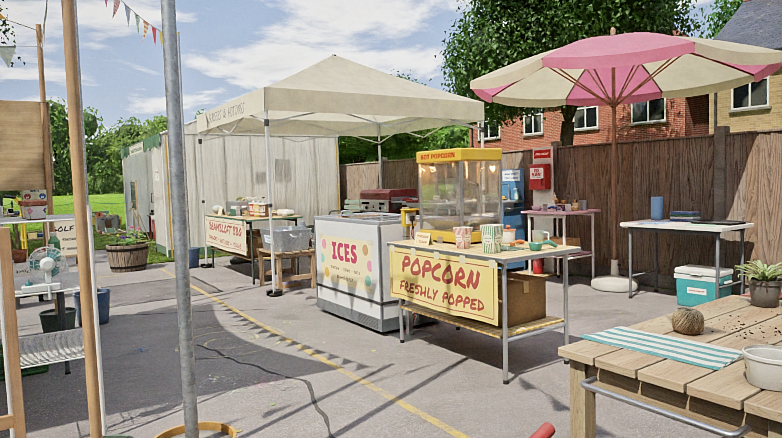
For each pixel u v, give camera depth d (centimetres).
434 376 330.7
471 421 268.0
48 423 279.3
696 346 133.2
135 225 1253.4
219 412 287.6
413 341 403.5
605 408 277.5
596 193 613.1
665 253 550.7
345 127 920.3
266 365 360.2
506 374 313.9
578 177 631.1
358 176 1042.8
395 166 939.1
